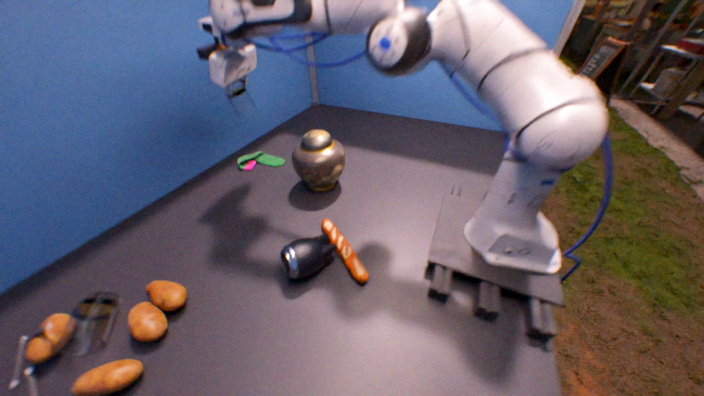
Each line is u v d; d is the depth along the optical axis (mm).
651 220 1959
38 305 570
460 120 1304
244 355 486
